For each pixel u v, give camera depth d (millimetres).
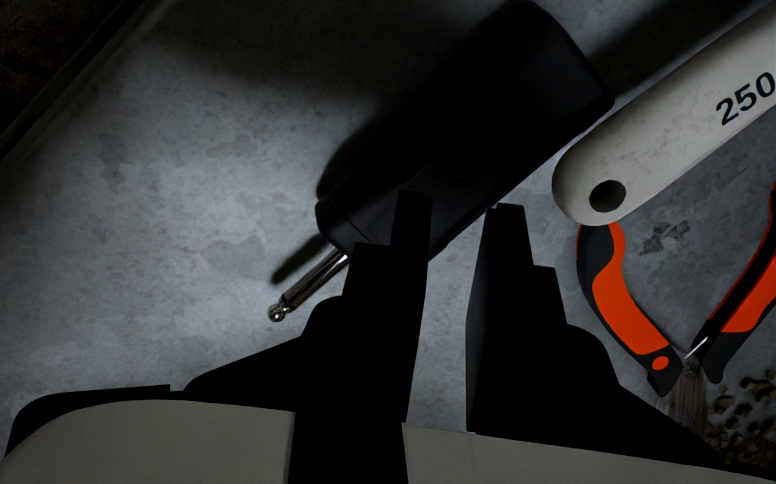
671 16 215
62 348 236
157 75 198
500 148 196
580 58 187
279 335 249
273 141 213
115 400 103
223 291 236
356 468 74
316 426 81
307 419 82
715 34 221
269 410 84
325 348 105
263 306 242
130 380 247
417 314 121
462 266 247
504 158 198
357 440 79
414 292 120
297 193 223
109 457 74
